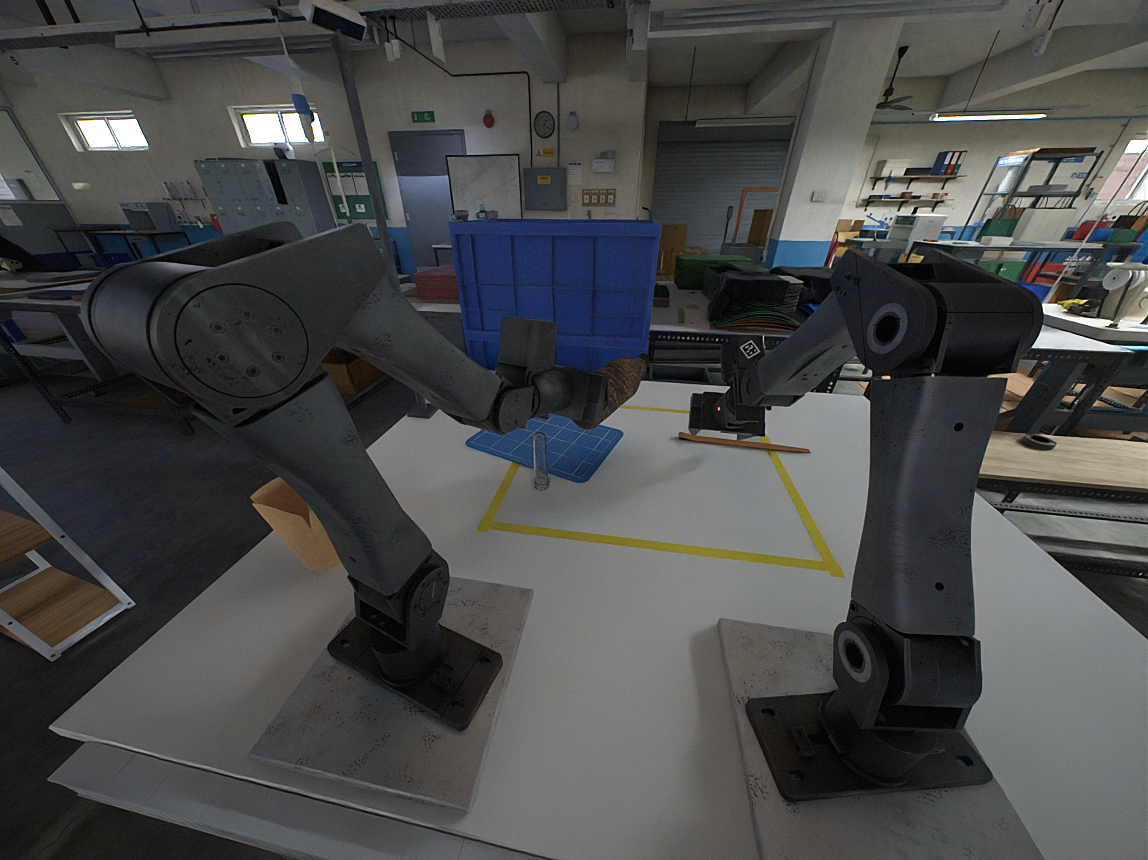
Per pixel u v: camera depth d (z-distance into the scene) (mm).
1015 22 3267
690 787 335
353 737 354
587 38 4699
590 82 4908
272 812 322
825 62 3426
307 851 303
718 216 7580
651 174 7444
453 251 1104
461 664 401
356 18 592
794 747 340
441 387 321
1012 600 495
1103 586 1374
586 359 1224
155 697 395
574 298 1130
